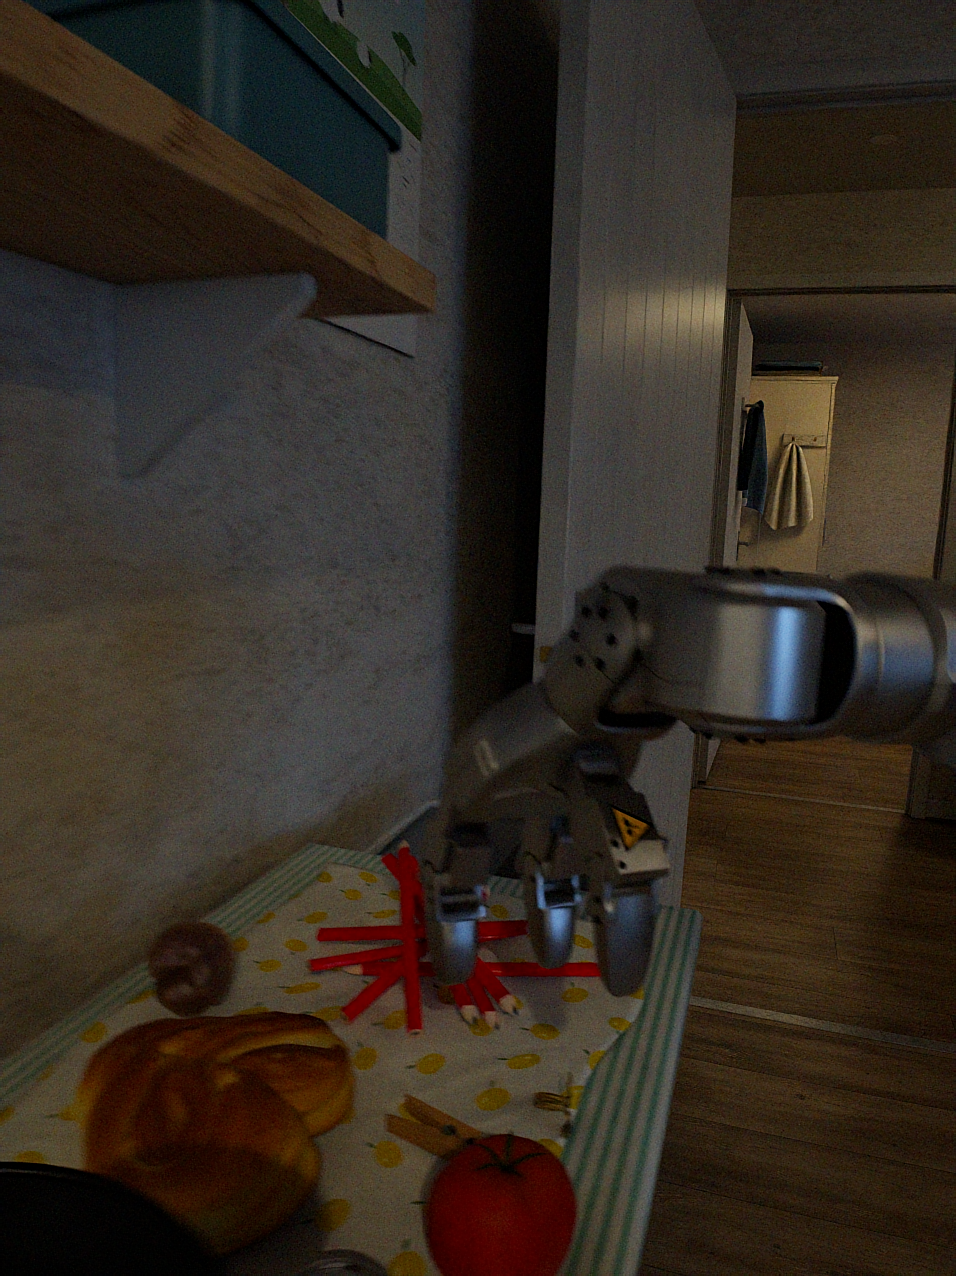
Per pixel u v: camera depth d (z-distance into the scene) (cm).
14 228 44.0
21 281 49.5
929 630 30.6
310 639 86.3
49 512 53.3
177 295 55.3
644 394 133.6
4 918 52.2
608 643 31.9
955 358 316.5
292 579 82.0
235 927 63.5
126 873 62.8
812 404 518.6
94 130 31.5
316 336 82.3
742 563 544.9
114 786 60.9
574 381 106.8
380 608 101.5
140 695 62.9
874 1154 158.4
